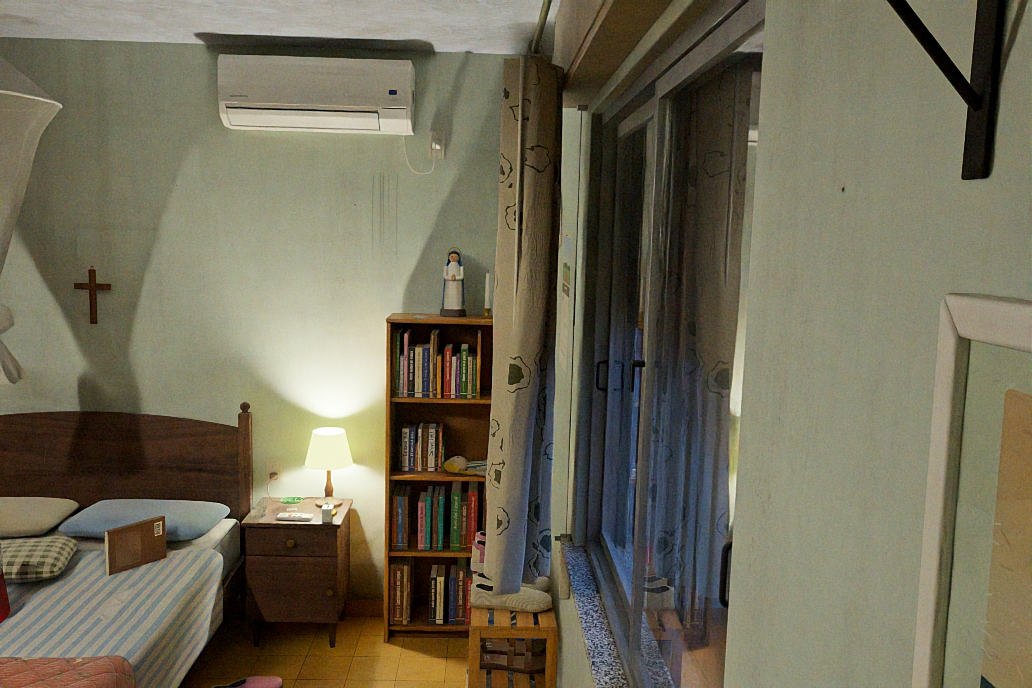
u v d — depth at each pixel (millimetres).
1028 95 445
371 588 4175
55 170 3884
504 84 2004
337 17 3281
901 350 574
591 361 2442
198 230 3936
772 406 827
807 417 737
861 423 632
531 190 2000
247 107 3688
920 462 546
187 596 3213
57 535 3746
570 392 2549
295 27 3468
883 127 608
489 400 3817
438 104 3895
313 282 3981
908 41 574
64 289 3952
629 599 1985
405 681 3598
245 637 3942
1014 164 456
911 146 567
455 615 4009
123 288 3959
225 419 4050
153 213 3920
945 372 467
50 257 3932
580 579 2266
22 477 4007
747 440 902
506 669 3000
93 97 3849
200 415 4044
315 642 3913
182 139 3883
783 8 822
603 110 2299
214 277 3965
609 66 1849
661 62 1557
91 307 3954
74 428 3985
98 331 3981
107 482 4021
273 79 3659
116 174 3894
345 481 4104
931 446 481
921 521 543
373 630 4044
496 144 3925
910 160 568
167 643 3009
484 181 3944
